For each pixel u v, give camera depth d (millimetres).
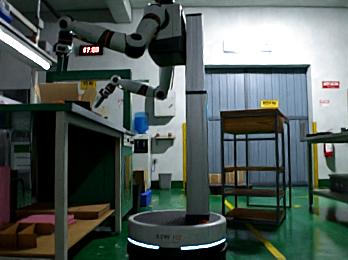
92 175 2622
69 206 2317
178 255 1537
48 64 2426
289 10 6409
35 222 1780
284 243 2218
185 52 1820
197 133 1742
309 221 2937
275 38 6375
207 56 6388
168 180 5940
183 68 6385
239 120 2998
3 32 1771
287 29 6381
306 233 2485
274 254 1970
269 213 3013
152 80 6386
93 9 6530
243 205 3982
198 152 1734
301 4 6317
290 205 3683
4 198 1757
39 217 1930
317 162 6171
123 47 1405
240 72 6632
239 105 6584
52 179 2629
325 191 3536
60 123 1333
